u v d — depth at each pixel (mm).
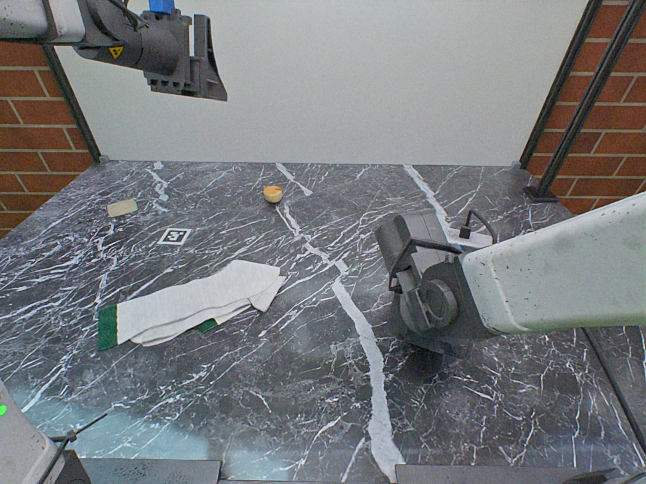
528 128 886
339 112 866
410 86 822
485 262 202
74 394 428
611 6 760
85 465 344
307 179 884
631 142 970
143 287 575
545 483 336
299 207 777
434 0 711
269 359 470
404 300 315
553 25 736
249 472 363
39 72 846
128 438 388
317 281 590
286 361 467
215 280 581
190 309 523
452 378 450
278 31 751
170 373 452
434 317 252
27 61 830
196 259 633
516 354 480
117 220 730
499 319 199
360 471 365
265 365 462
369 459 374
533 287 179
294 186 854
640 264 131
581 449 384
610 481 204
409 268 319
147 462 347
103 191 826
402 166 950
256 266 598
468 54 775
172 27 417
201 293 544
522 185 870
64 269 608
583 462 373
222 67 801
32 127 938
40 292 564
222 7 724
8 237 680
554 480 338
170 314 517
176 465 345
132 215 745
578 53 753
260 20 738
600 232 143
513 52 771
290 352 479
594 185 1063
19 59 827
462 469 344
